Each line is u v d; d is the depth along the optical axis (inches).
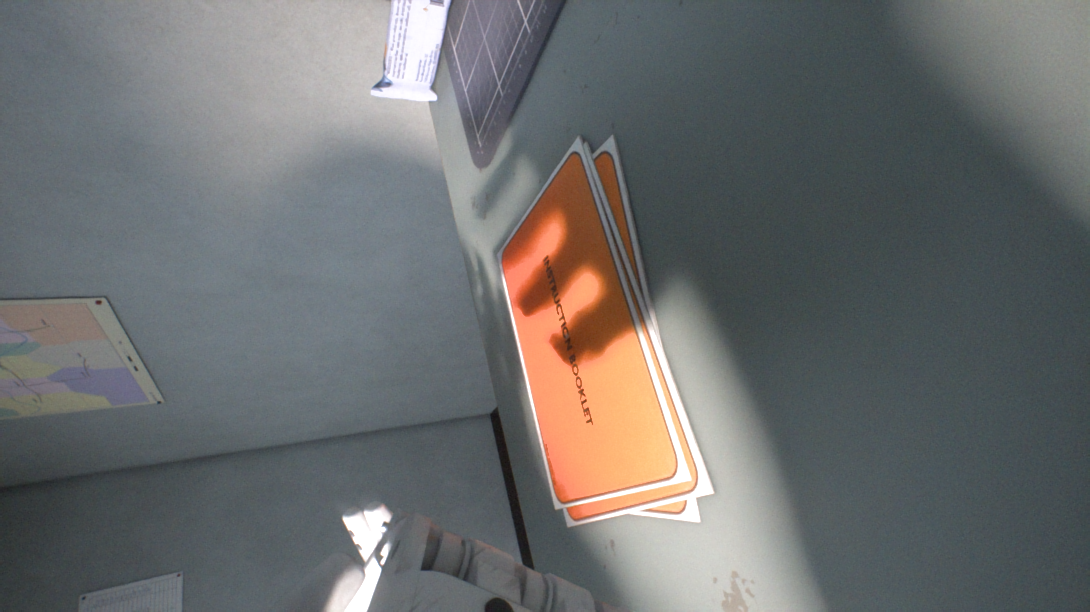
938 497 5.28
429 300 50.91
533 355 13.02
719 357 7.78
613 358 9.98
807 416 6.54
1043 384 4.53
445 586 3.53
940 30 5.09
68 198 28.66
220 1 21.60
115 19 21.19
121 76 23.35
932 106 5.18
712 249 7.81
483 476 94.23
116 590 67.27
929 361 5.30
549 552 12.98
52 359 42.69
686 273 8.32
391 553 4.20
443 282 48.35
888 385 5.66
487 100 15.00
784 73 6.62
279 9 22.50
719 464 7.87
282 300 43.92
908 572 5.57
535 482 13.51
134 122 25.55
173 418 61.27
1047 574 4.56
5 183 26.78
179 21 21.89
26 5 19.95
